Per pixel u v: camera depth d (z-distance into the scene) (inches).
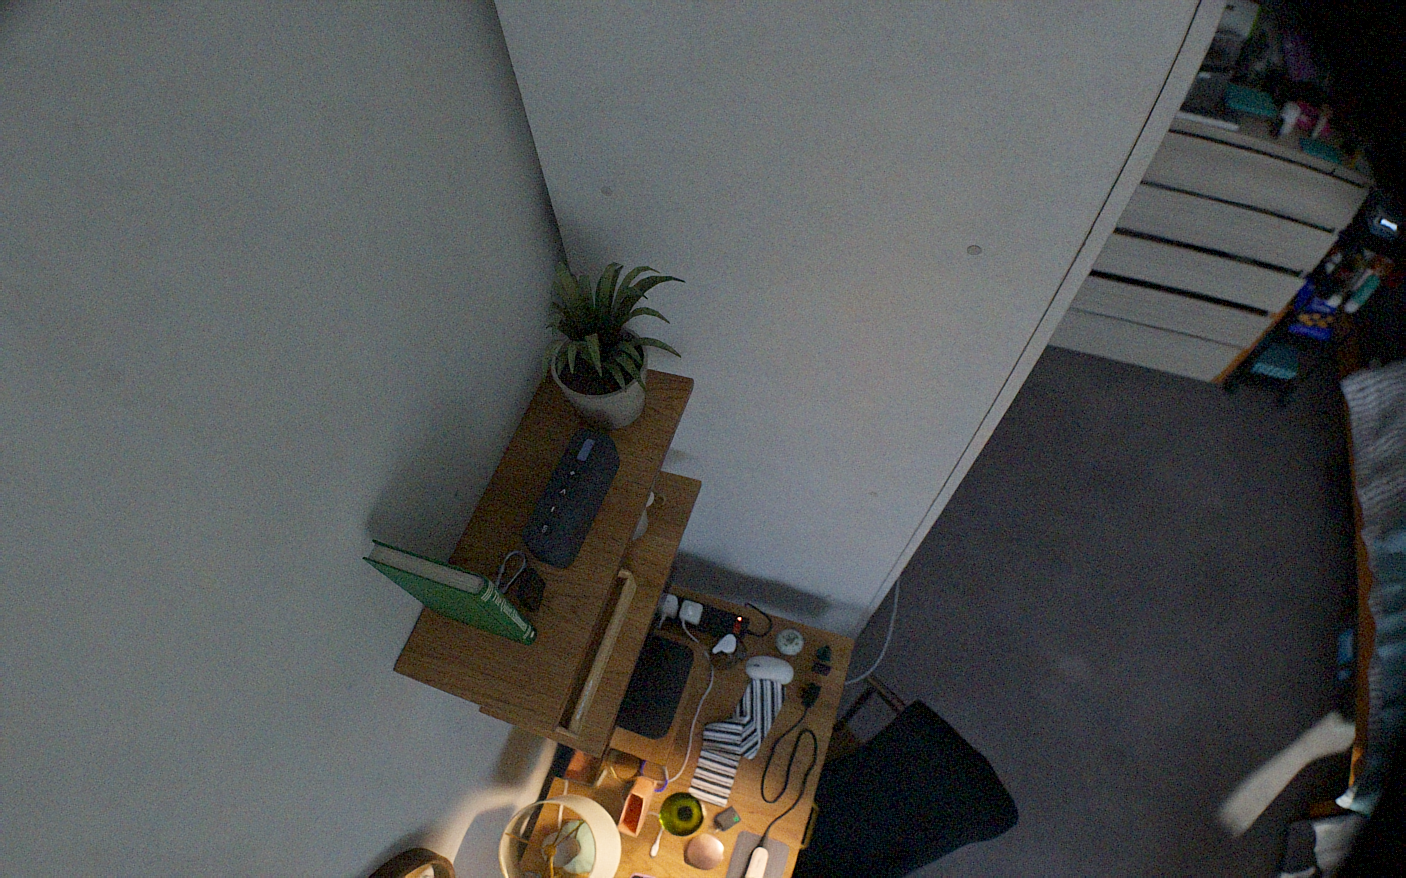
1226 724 80.06
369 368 25.08
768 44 22.10
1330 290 79.63
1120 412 102.42
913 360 33.35
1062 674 86.31
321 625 26.36
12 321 13.33
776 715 61.30
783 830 56.92
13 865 15.66
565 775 43.80
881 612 93.38
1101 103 19.64
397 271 25.05
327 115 19.86
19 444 14.16
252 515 21.59
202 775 22.04
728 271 32.41
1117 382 104.89
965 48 19.87
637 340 31.44
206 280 17.73
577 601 32.55
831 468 45.11
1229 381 102.31
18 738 15.47
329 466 24.46
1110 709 83.38
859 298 31.02
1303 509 91.09
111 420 16.21
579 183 30.70
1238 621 85.66
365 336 24.40
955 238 26.31
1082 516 95.72
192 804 21.85
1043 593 91.52
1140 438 99.99
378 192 22.94
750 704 62.03
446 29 23.51
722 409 43.32
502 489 35.92
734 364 38.72
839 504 49.14
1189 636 85.89
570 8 23.24
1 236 12.61
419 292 26.61
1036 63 19.41
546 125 28.37
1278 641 83.50
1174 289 95.87
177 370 17.66
